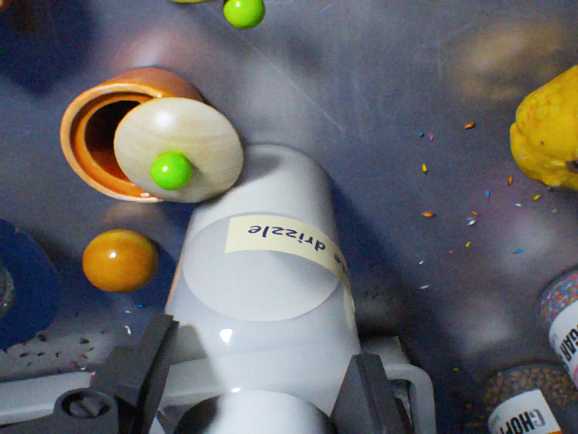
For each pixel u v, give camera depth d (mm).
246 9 198
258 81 252
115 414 112
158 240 305
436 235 306
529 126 222
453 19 237
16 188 283
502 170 282
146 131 206
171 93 211
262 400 145
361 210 295
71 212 293
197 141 207
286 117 262
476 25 238
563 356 302
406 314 342
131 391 119
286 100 257
